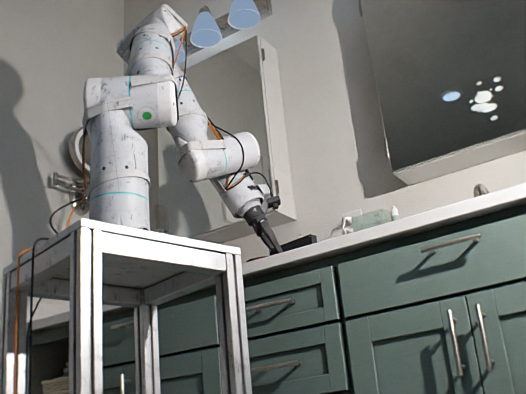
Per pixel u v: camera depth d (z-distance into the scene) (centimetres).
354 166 220.4
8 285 127.8
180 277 139.5
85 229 109.1
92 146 137.8
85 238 108.5
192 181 168.1
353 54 233.2
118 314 191.1
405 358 138.0
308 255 155.0
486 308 130.6
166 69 152.1
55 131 257.6
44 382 207.0
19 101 245.7
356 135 223.3
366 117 223.0
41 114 253.6
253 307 158.7
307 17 250.2
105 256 112.7
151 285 147.8
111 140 135.6
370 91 224.9
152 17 173.5
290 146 237.8
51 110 258.9
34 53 259.3
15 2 257.7
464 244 136.9
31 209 236.4
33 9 265.4
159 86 141.5
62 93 266.8
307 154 232.6
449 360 131.9
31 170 241.5
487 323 129.6
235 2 250.3
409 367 137.0
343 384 143.5
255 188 179.1
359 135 222.6
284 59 250.9
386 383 138.8
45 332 207.7
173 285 140.9
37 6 267.9
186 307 174.6
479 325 126.6
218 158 168.3
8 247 222.9
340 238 151.4
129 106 139.4
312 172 229.3
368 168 217.1
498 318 128.8
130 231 115.4
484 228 135.3
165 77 143.3
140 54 153.6
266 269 161.6
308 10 250.9
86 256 107.5
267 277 165.1
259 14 250.4
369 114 222.6
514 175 188.8
